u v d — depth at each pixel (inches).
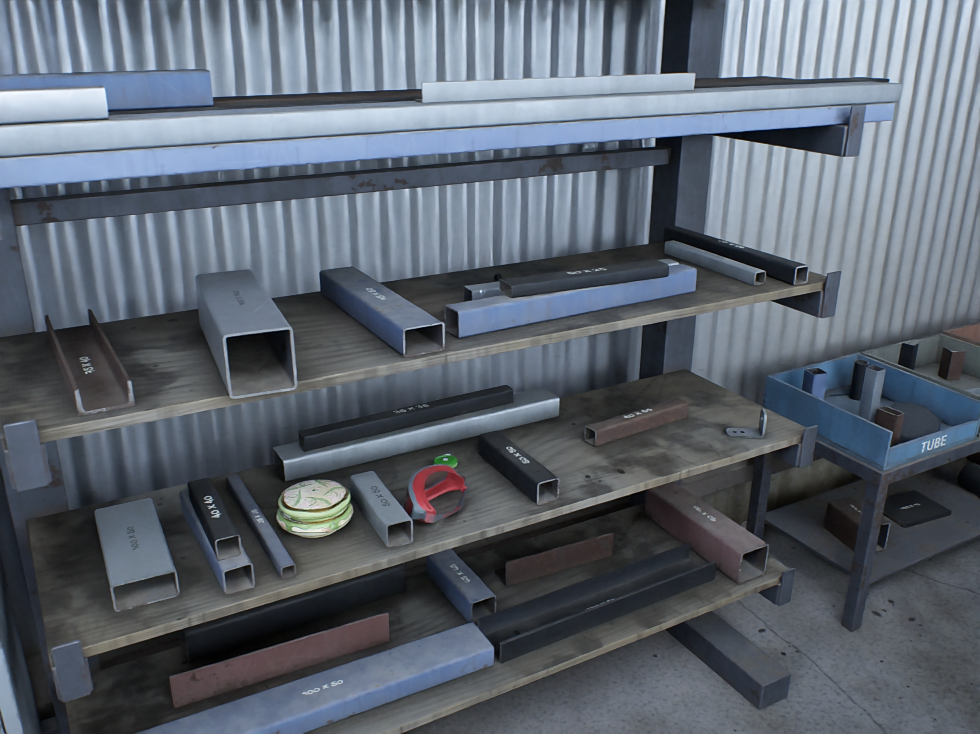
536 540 91.44
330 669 70.46
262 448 83.29
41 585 58.63
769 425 82.04
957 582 110.27
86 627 54.67
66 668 52.36
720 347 109.32
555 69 85.87
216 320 52.85
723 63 95.75
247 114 48.43
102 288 71.58
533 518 67.31
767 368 115.14
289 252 78.59
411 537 63.49
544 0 82.63
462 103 54.44
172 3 67.79
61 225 69.00
